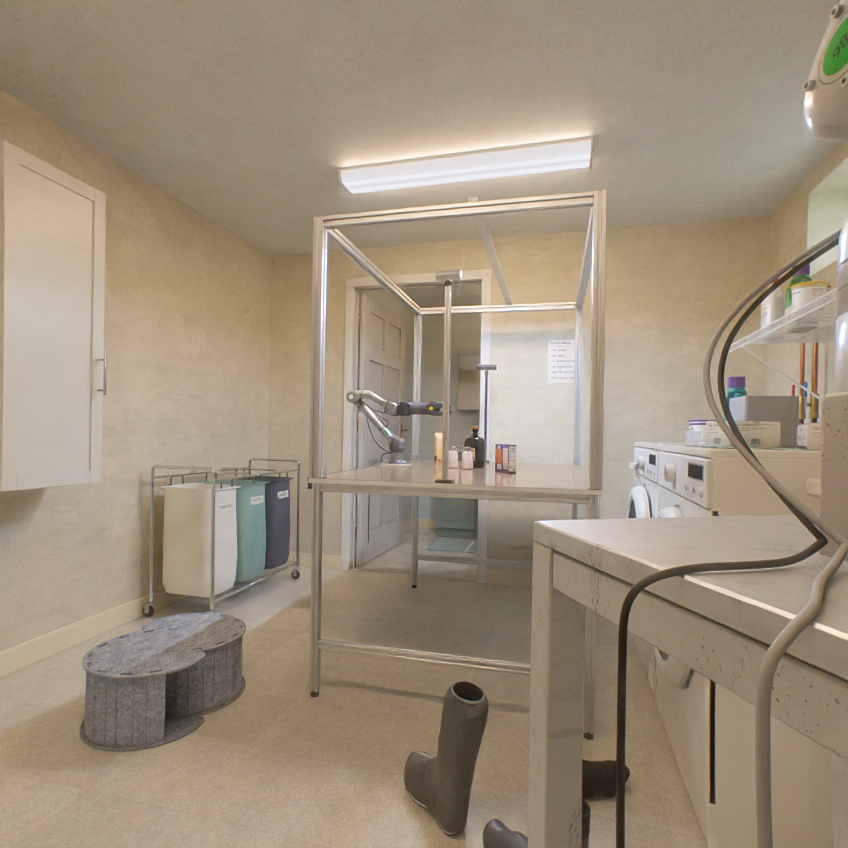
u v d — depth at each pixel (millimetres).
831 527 308
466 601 3192
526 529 3531
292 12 1684
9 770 1567
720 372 375
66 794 1463
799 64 1904
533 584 419
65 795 1460
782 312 2286
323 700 1980
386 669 2252
